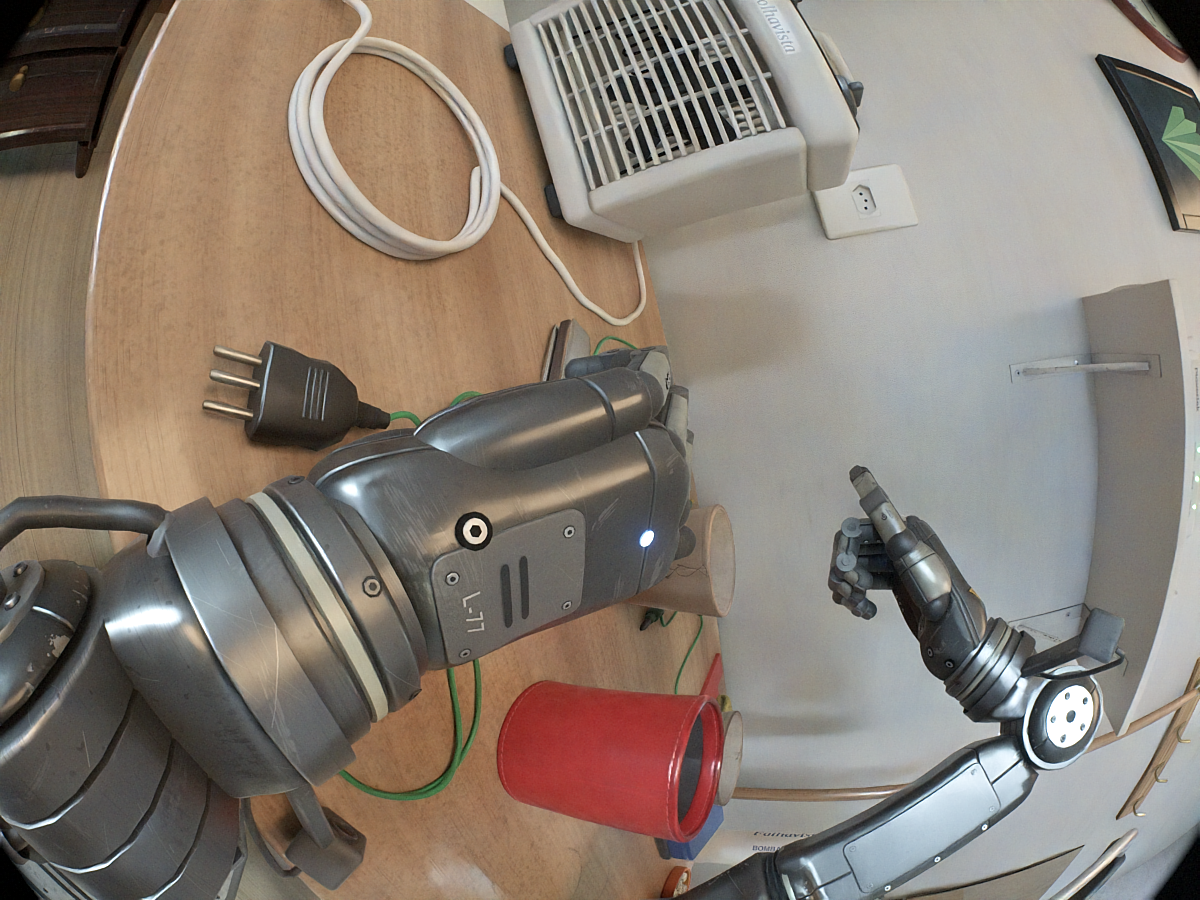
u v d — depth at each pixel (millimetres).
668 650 417
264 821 92
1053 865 284
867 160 403
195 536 56
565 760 185
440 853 152
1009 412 384
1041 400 358
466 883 156
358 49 158
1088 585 335
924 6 276
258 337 132
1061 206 283
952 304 397
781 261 483
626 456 118
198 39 77
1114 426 275
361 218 164
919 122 354
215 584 52
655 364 138
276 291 139
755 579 573
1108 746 281
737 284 514
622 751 177
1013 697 156
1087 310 293
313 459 151
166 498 97
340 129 161
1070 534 353
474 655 103
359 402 157
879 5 311
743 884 176
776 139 238
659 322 527
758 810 633
